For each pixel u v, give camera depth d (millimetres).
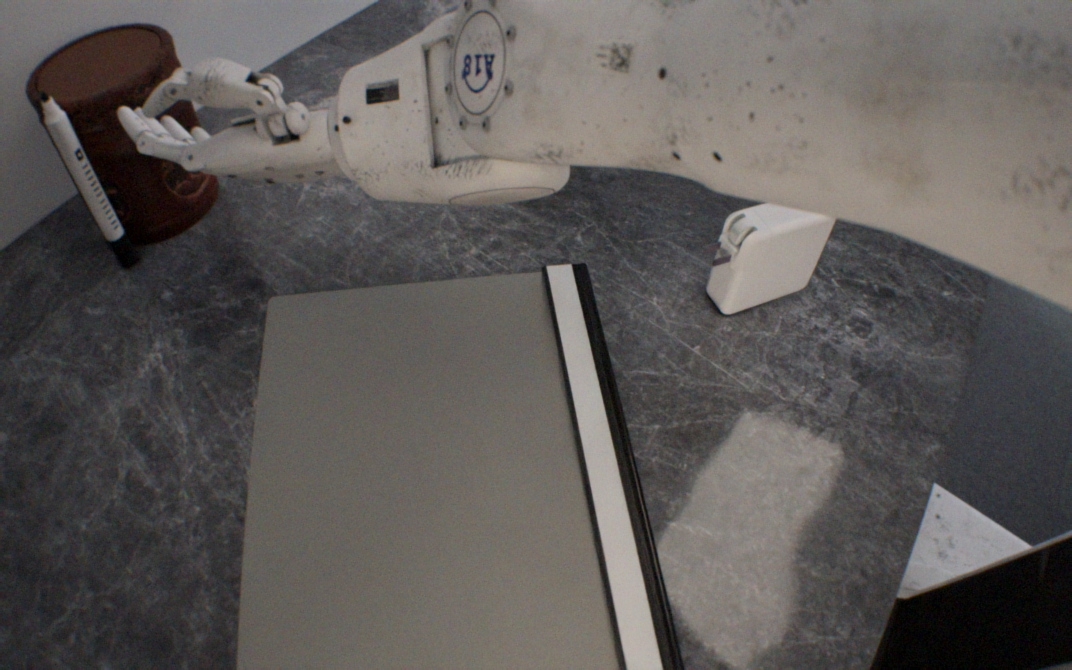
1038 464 1255
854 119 172
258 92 356
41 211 548
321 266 524
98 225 524
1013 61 128
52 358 464
